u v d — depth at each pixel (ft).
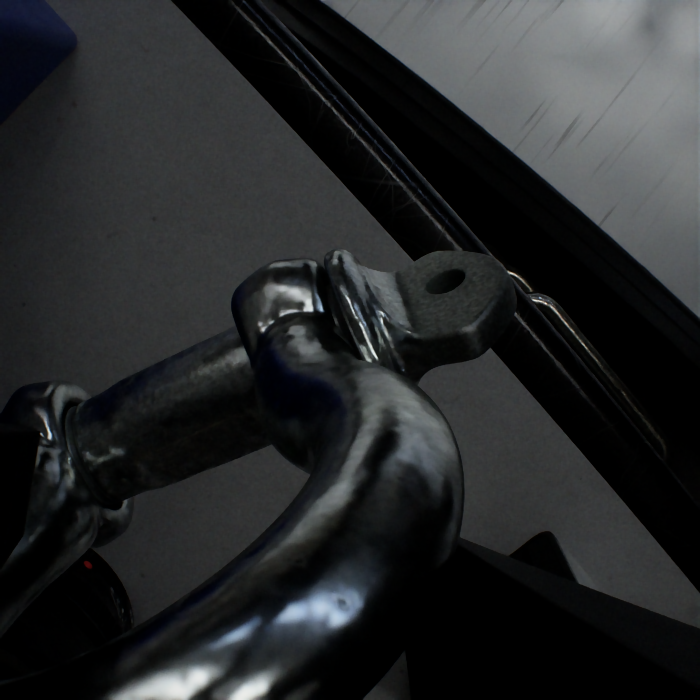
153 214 0.945
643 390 3.684
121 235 0.949
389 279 0.358
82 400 0.374
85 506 0.331
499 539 1.039
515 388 0.996
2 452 0.230
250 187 0.940
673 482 1.041
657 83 1.422
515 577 0.208
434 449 0.225
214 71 0.911
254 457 1.010
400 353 0.329
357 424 0.232
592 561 1.048
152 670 0.170
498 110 1.431
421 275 0.357
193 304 0.968
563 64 1.414
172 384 0.341
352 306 0.320
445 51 1.408
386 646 0.187
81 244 0.950
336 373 0.272
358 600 0.184
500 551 1.042
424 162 3.454
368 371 0.266
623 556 1.048
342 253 0.339
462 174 3.467
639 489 1.030
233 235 0.952
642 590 1.060
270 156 0.933
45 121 0.918
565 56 1.411
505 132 1.440
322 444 0.241
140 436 0.340
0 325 0.969
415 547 0.198
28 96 0.911
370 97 3.392
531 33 1.402
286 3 2.846
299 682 0.173
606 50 1.409
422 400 0.249
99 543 0.364
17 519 0.254
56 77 0.907
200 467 0.353
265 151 0.932
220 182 0.938
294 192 0.942
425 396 0.255
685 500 1.045
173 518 1.026
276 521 0.204
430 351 0.325
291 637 0.176
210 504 1.022
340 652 0.179
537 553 1.002
